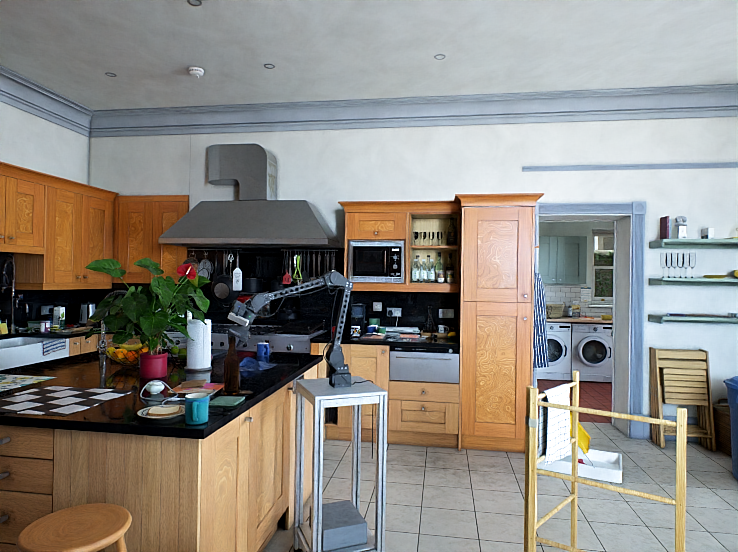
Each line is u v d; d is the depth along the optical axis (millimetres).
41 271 4426
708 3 3017
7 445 1841
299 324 4823
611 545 2659
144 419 1787
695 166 4459
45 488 1814
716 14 3138
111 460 1774
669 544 2679
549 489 3366
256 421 2257
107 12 3233
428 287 4477
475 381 4084
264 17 3263
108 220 5263
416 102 4709
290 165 5066
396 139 4898
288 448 2741
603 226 7554
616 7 3077
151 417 1754
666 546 2658
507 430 4037
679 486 1719
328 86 4414
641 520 2949
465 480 3496
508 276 4056
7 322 4420
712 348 4433
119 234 5338
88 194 4955
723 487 3447
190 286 2838
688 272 4470
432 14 3193
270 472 2476
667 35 3413
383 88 4439
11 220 4081
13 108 4471
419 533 2755
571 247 7315
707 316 4269
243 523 2125
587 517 2972
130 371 2681
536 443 1999
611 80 4184
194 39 3581
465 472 3643
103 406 1956
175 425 1721
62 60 3967
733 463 3618
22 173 4164
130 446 1763
